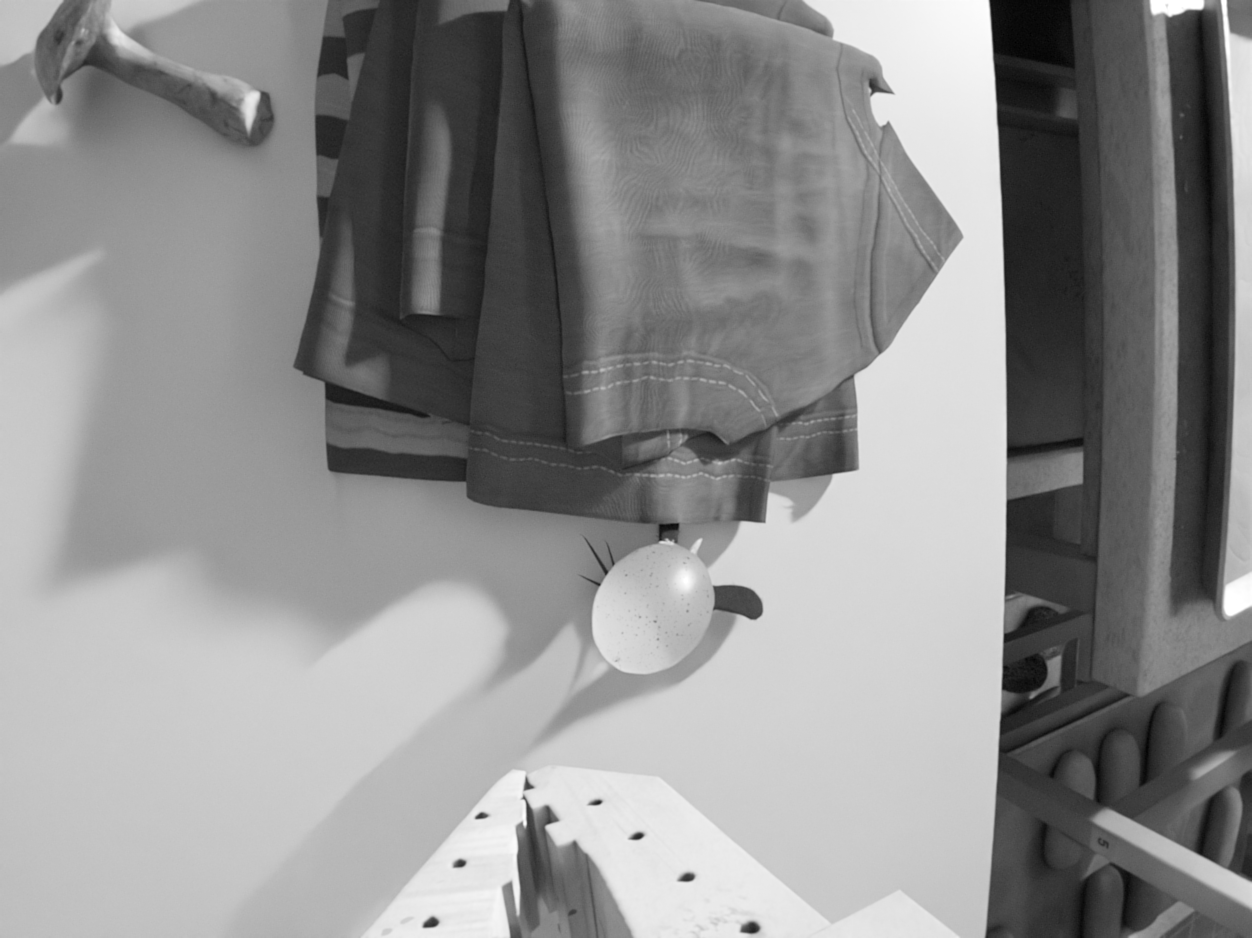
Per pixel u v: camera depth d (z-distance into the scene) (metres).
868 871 0.317
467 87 0.186
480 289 0.201
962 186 0.285
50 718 0.184
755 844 0.288
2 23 0.157
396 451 0.208
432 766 0.231
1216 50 0.357
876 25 0.259
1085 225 0.461
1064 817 0.506
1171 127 0.366
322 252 0.182
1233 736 0.597
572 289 0.197
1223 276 0.383
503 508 0.229
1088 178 0.452
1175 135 0.368
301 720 0.212
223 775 0.205
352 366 0.187
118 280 0.178
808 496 0.274
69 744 0.187
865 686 0.300
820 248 0.242
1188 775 0.553
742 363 0.238
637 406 0.222
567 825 0.082
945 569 0.309
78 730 0.188
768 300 0.235
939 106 0.276
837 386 0.268
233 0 0.179
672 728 0.265
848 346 0.265
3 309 0.168
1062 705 0.697
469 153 0.190
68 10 0.139
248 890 0.212
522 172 0.193
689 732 0.268
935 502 0.301
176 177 0.180
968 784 0.336
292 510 0.204
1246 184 0.397
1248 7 0.377
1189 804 0.549
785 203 0.230
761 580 0.271
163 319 0.184
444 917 0.067
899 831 0.322
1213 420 0.406
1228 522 0.398
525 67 0.189
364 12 0.180
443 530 0.222
